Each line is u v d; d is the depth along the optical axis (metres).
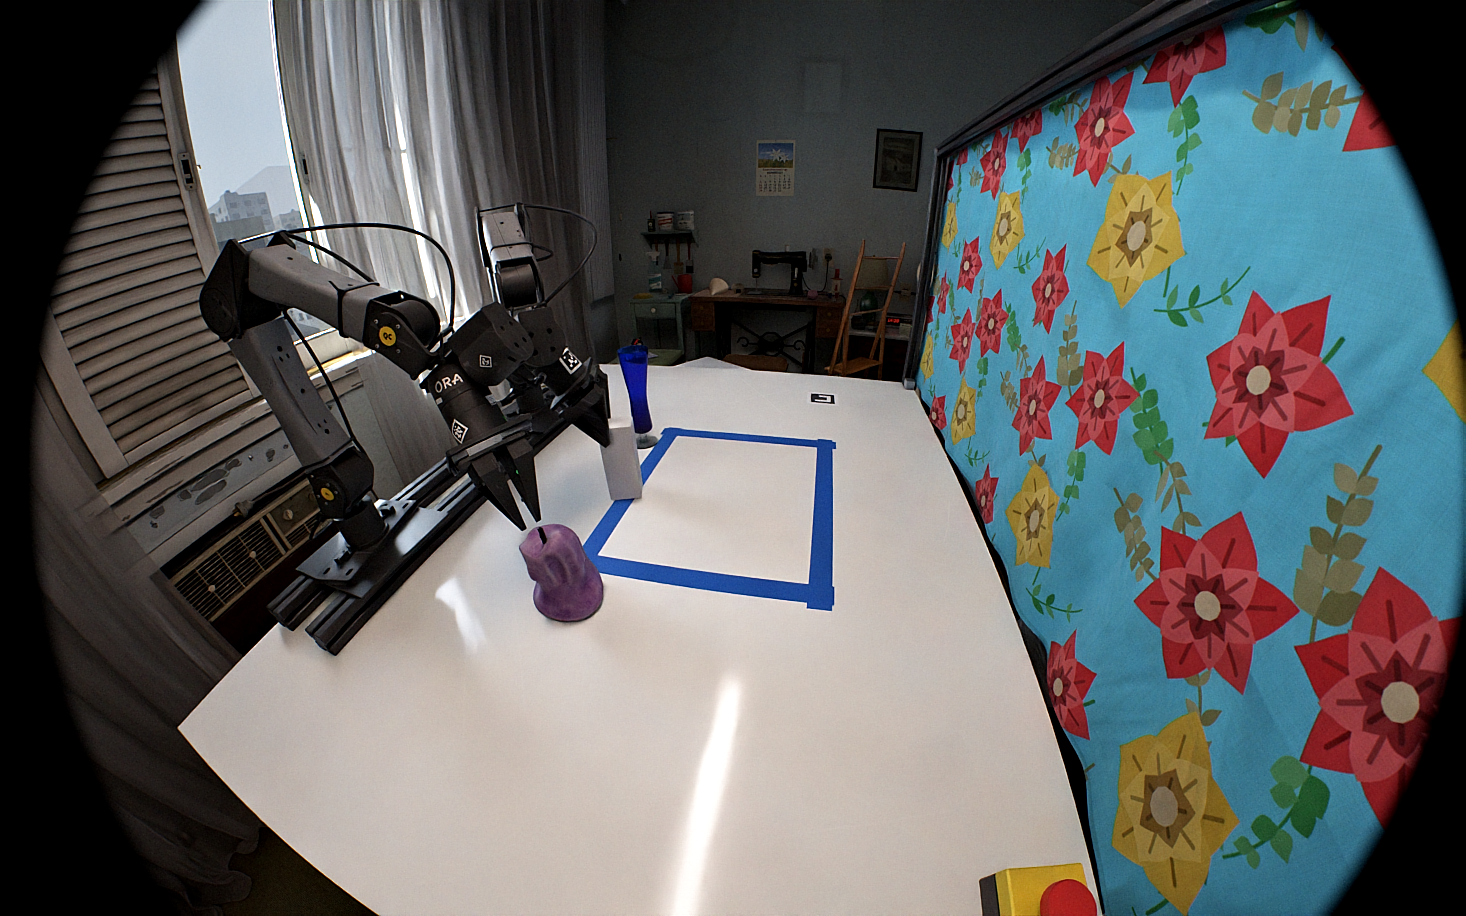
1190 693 0.212
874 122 1.962
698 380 1.194
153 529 0.522
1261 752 0.138
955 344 0.846
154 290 0.470
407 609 0.468
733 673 0.428
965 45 1.616
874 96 1.880
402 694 0.367
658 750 0.353
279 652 0.376
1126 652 0.283
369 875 0.215
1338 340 0.120
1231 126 0.165
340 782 0.273
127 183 0.337
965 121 1.852
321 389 0.963
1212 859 0.139
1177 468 0.259
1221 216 0.196
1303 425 0.147
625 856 0.271
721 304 2.460
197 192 0.500
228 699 0.303
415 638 0.432
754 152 2.170
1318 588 0.131
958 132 0.673
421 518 0.564
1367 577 0.102
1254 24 0.114
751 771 0.339
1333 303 0.120
